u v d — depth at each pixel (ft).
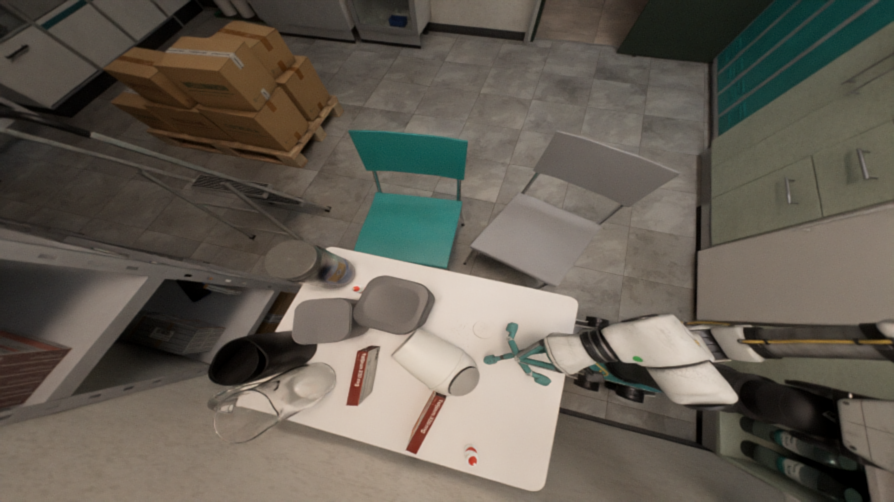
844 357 1.180
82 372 1.515
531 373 1.444
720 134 5.378
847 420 1.194
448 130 6.022
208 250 5.007
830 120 3.343
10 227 2.768
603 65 6.741
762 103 4.669
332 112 6.143
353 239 5.016
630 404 3.860
